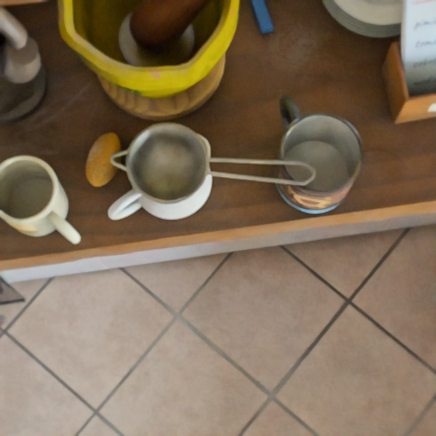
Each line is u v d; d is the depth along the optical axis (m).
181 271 2.635
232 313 2.610
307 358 2.583
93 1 0.846
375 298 2.617
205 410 2.555
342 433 2.541
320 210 0.884
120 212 0.853
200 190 0.849
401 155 0.910
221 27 0.781
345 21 0.912
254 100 0.922
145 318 2.608
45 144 0.914
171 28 0.819
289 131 0.836
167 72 0.773
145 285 2.628
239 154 0.911
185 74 0.774
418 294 2.619
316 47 0.933
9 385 2.571
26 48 0.761
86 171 0.883
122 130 0.916
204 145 0.823
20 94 0.884
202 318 2.607
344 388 2.566
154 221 0.897
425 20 0.844
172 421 2.549
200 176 0.826
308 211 0.889
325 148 0.905
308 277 2.630
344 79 0.926
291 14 0.941
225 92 0.924
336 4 0.900
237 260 2.641
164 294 2.622
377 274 2.631
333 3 0.900
